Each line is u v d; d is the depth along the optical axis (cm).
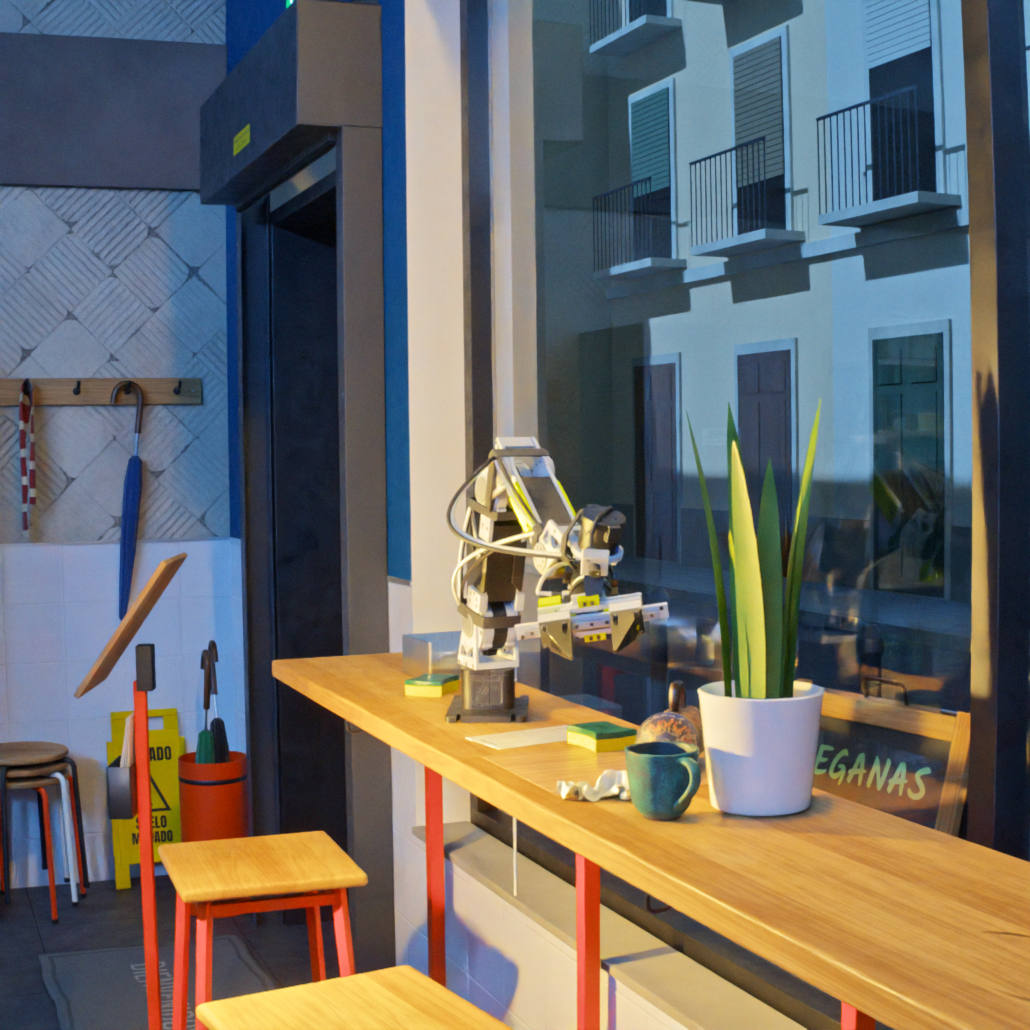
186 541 509.4
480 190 331.3
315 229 450.5
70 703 496.4
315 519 453.5
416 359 332.2
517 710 238.7
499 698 239.6
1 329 484.2
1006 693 174.2
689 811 174.4
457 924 312.3
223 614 515.3
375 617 348.3
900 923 130.3
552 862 297.3
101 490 498.3
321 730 456.2
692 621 1336.2
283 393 448.5
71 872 459.1
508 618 238.0
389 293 343.2
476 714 235.5
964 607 1306.5
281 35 349.2
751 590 171.7
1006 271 172.2
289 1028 181.6
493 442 334.3
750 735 169.3
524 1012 279.0
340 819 459.3
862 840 159.1
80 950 428.5
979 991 112.4
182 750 506.6
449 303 334.7
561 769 198.4
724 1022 214.8
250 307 451.4
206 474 511.6
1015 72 172.2
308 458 452.0
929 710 292.8
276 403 447.8
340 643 457.6
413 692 260.2
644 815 170.7
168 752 504.7
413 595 333.7
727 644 176.2
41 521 491.2
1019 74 172.4
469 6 328.8
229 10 502.2
